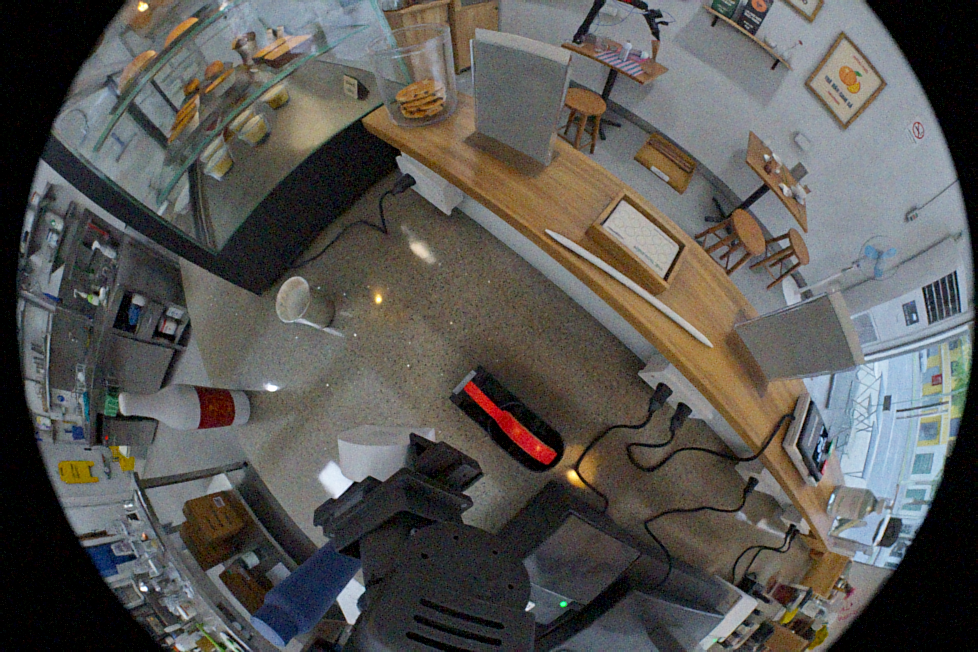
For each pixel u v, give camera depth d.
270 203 0.319
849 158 0.474
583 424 0.382
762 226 1.513
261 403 0.371
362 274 0.445
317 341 0.410
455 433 0.377
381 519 0.119
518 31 1.672
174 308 1.045
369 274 0.445
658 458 0.362
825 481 0.162
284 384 0.385
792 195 0.869
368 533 0.117
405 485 0.138
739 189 1.500
